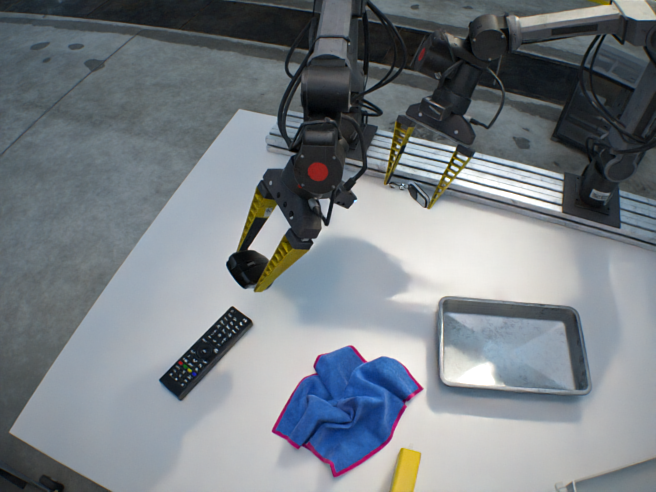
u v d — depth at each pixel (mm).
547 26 674
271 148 1129
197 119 2358
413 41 2797
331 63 563
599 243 956
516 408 754
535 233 975
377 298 889
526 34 689
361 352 823
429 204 862
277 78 2560
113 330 855
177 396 759
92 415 757
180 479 697
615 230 938
